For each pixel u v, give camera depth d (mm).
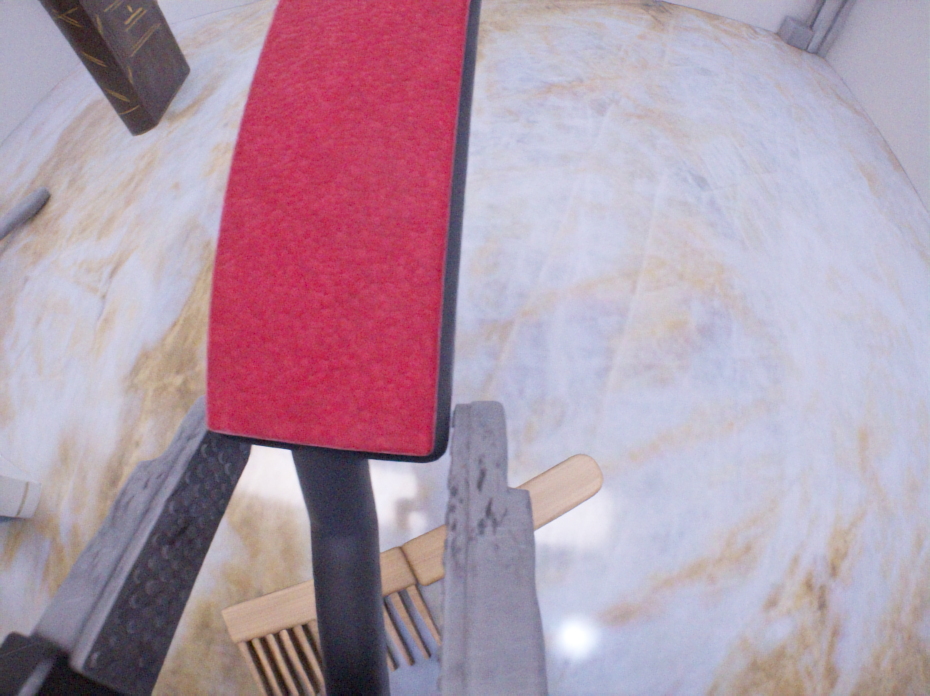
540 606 190
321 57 79
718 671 166
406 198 81
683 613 183
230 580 192
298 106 79
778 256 280
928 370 234
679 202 300
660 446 224
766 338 250
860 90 397
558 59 389
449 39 81
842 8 380
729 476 214
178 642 172
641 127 339
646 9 471
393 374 80
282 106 79
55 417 230
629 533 205
